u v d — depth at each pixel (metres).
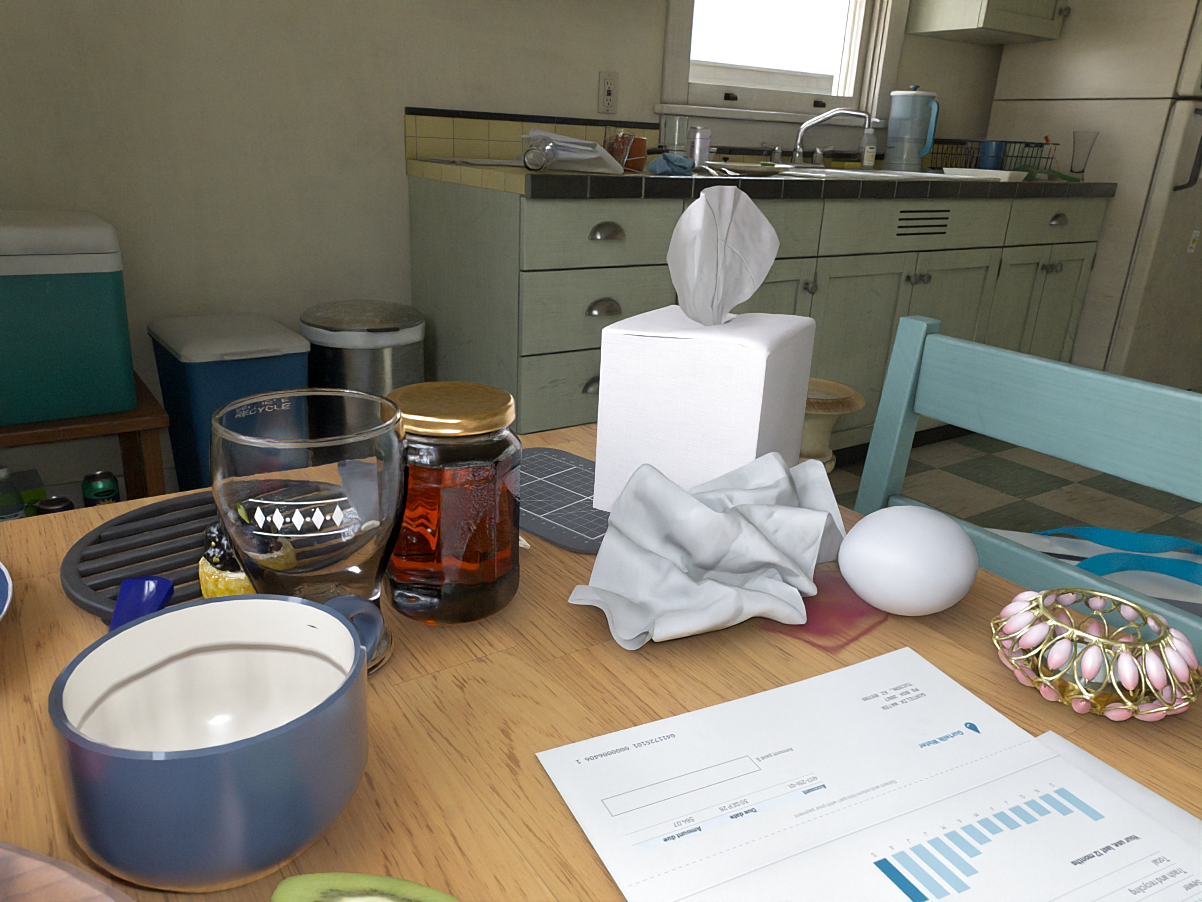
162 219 2.100
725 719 0.418
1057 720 0.432
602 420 0.616
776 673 0.457
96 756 0.276
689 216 0.555
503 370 2.112
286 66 2.155
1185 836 0.362
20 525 0.576
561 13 2.517
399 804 0.357
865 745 0.405
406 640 0.469
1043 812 0.368
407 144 2.362
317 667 0.370
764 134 3.052
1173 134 3.117
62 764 0.290
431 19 2.317
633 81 2.715
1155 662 0.417
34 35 1.871
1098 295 3.395
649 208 2.115
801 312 2.526
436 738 0.396
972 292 2.986
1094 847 0.351
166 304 2.159
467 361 2.263
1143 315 3.326
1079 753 0.408
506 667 0.450
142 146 2.035
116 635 0.335
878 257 2.646
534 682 0.439
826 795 0.372
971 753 0.402
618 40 2.644
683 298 0.565
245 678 0.376
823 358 2.652
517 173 1.947
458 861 0.331
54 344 1.719
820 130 3.196
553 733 0.403
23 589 0.501
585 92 2.632
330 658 0.363
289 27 2.134
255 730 0.375
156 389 2.203
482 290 2.137
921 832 0.354
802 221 2.420
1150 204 3.207
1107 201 3.320
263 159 2.186
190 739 0.366
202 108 2.080
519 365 2.051
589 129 2.661
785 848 0.343
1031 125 3.506
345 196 2.324
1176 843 0.355
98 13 1.920
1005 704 0.442
